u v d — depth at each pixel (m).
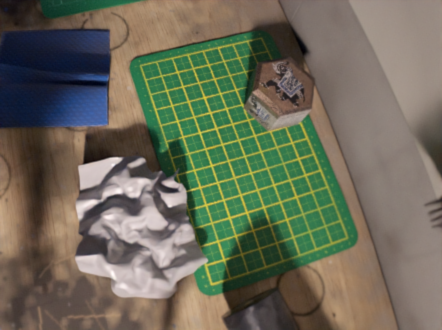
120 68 0.700
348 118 0.605
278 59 0.632
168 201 0.579
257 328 0.471
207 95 0.673
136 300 0.560
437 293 0.447
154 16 0.739
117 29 0.730
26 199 0.621
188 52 0.705
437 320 0.447
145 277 0.535
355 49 0.560
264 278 0.561
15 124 0.657
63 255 0.587
